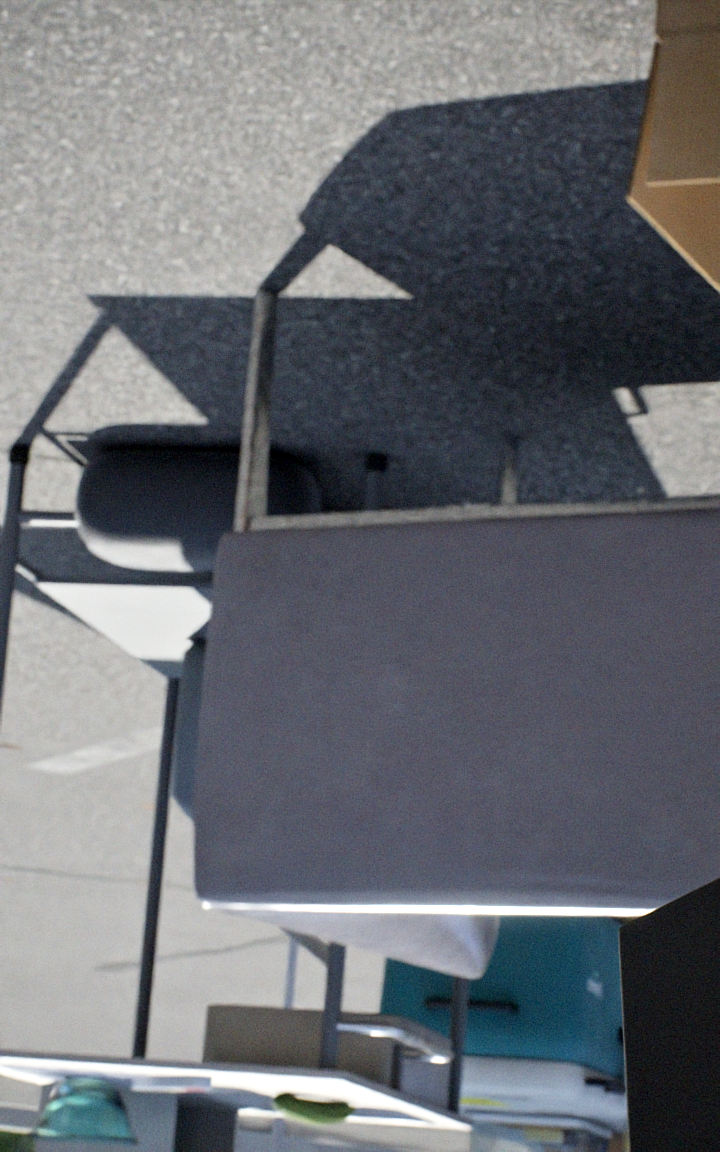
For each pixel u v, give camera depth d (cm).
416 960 411.0
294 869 364.2
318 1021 488.1
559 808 349.7
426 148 334.6
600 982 599.8
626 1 293.3
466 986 525.0
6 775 778.8
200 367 420.8
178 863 914.8
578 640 352.7
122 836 868.8
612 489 465.5
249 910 375.1
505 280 375.3
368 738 362.4
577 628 353.1
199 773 373.1
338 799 362.8
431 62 311.4
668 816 343.6
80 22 308.5
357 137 333.1
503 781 353.4
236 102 326.0
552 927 586.4
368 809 360.8
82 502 461.0
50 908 1052.3
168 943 1130.3
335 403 432.5
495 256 367.0
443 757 357.5
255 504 381.7
